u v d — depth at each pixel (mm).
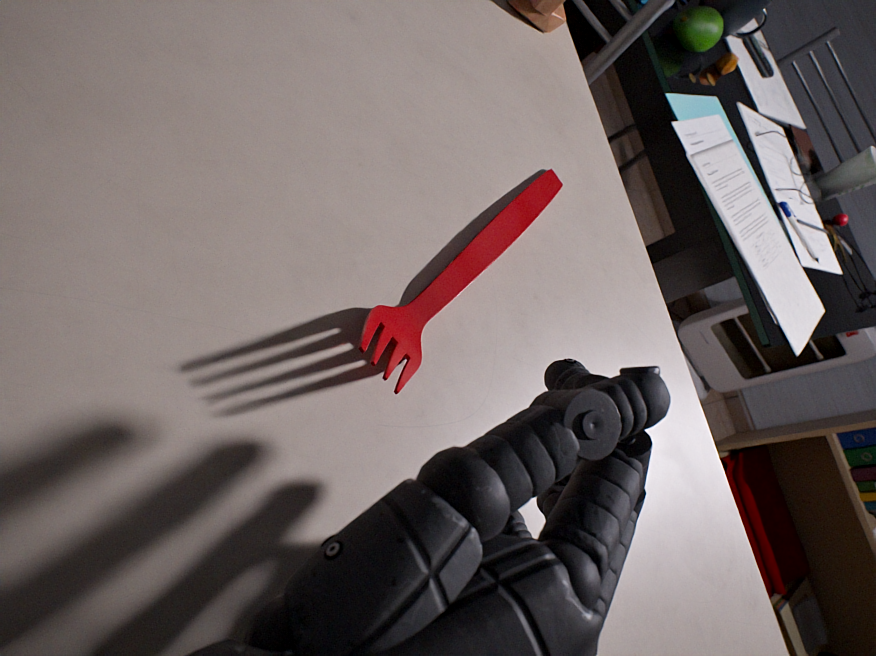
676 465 301
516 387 247
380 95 256
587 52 1606
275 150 211
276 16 233
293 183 211
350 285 211
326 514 177
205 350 171
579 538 104
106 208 167
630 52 1025
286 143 215
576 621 94
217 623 149
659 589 260
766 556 1857
